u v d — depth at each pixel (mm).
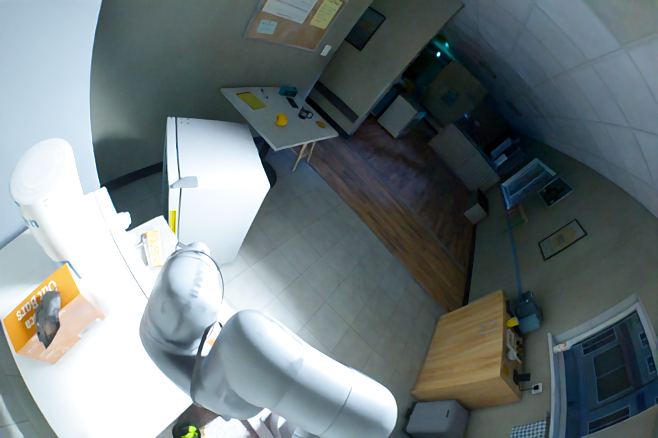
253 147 1148
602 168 2058
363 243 2579
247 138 1157
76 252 212
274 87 1877
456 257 3755
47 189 124
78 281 192
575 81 1330
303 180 2572
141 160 1346
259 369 176
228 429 445
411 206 3744
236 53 1283
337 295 2013
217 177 923
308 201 2439
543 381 1243
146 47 750
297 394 174
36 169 114
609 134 1334
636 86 529
